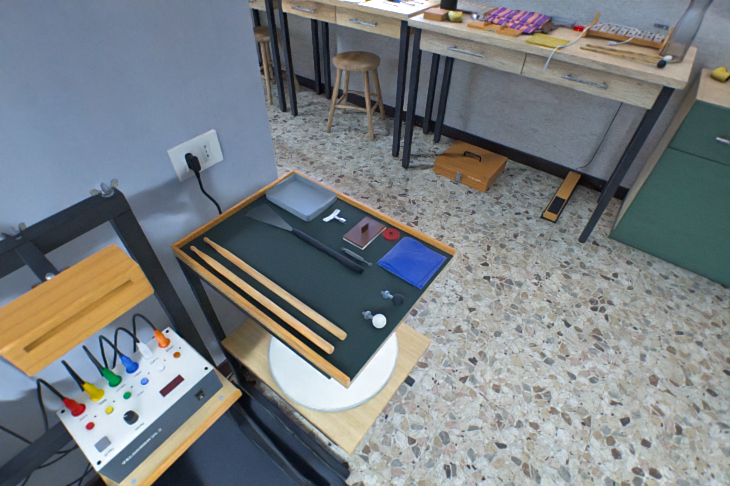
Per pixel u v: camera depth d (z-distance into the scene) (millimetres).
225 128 864
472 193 2069
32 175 601
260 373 991
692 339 1424
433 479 1080
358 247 827
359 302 722
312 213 877
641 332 1445
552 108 2019
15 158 573
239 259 780
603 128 1919
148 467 600
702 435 1171
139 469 597
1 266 456
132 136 704
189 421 653
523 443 1153
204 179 879
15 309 351
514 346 1396
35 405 776
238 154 928
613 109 1844
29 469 609
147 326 931
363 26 1939
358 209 922
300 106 2808
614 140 1919
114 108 657
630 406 1238
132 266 394
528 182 2154
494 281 1620
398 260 783
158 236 845
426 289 749
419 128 2592
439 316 1487
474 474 1090
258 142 963
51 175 623
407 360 1026
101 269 389
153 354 658
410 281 753
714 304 1546
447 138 2500
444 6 1701
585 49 1410
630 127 1842
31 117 567
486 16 1730
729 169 1342
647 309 1524
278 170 2197
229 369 1285
